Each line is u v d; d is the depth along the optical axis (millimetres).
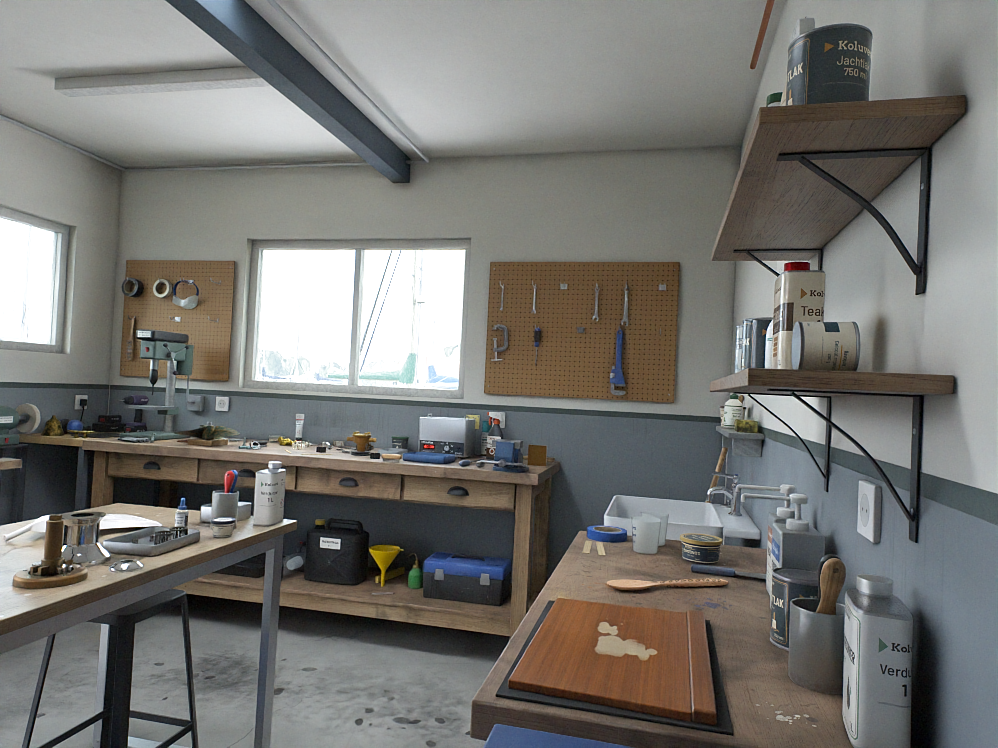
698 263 3525
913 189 962
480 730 906
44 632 1400
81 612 1486
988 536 701
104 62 2923
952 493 787
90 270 4179
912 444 906
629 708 893
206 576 3520
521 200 3759
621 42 2535
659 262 3548
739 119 3173
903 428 957
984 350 727
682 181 3559
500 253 3777
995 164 724
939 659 809
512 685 940
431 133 3521
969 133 791
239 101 3246
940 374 838
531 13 2371
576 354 3634
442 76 2876
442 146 3701
